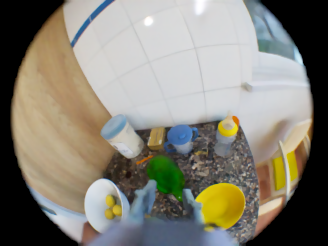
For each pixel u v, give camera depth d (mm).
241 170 170
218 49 183
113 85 342
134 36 201
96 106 390
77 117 287
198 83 274
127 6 119
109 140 290
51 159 133
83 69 299
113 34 194
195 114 361
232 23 106
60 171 153
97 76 320
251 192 103
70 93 254
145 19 159
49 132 152
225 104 296
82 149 285
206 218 108
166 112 386
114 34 195
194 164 258
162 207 178
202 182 203
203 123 374
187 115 374
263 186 352
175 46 210
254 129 330
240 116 310
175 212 157
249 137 376
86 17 113
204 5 94
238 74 209
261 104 237
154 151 357
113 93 371
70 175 189
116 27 176
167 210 167
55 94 183
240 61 179
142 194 82
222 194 143
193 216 55
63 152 195
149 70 277
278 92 160
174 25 165
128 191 245
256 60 179
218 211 111
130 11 135
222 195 141
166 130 428
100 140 387
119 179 294
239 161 194
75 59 249
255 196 85
